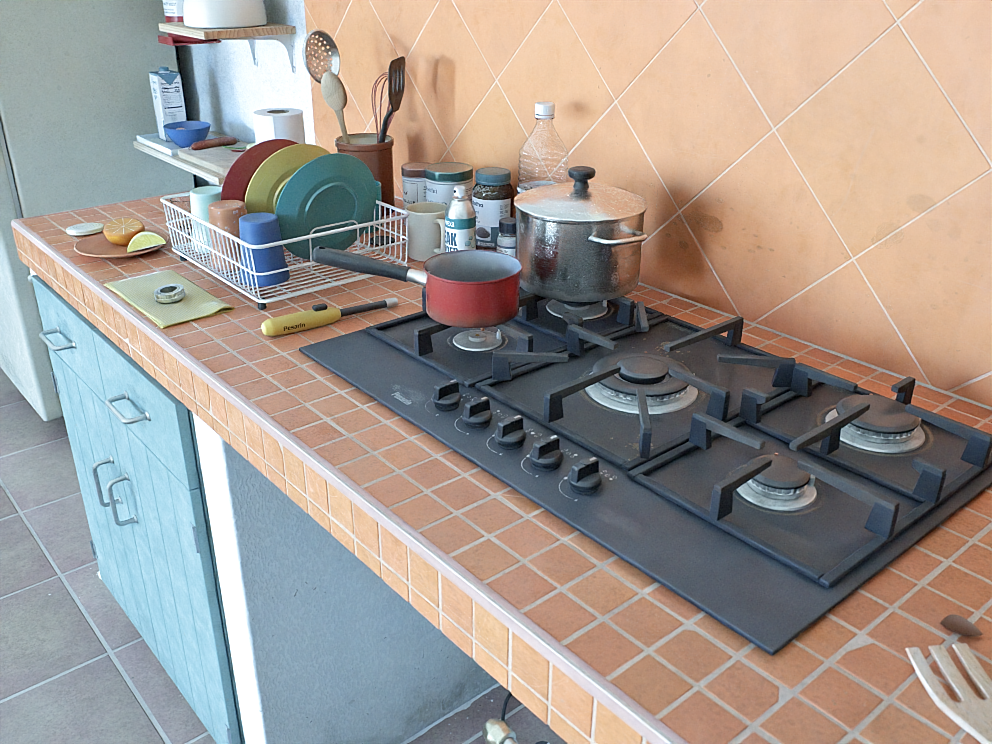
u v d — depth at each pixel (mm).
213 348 1316
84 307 1632
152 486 1592
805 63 1224
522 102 1671
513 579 848
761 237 1355
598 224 1283
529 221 1322
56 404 2822
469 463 1034
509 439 1038
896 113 1148
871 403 1098
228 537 1406
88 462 1945
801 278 1321
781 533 901
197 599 1571
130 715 1891
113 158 2683
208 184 2920
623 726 713
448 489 985
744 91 1308
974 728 681
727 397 1082
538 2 1570
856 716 701
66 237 1792
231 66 2560
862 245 1234
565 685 761
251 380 1224
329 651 1603
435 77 1848
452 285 1221
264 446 1141
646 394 1125
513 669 820
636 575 854
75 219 1905
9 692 1947
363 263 1281
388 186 1919
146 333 1388
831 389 1189
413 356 1265
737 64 1304
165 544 1635
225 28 2154
